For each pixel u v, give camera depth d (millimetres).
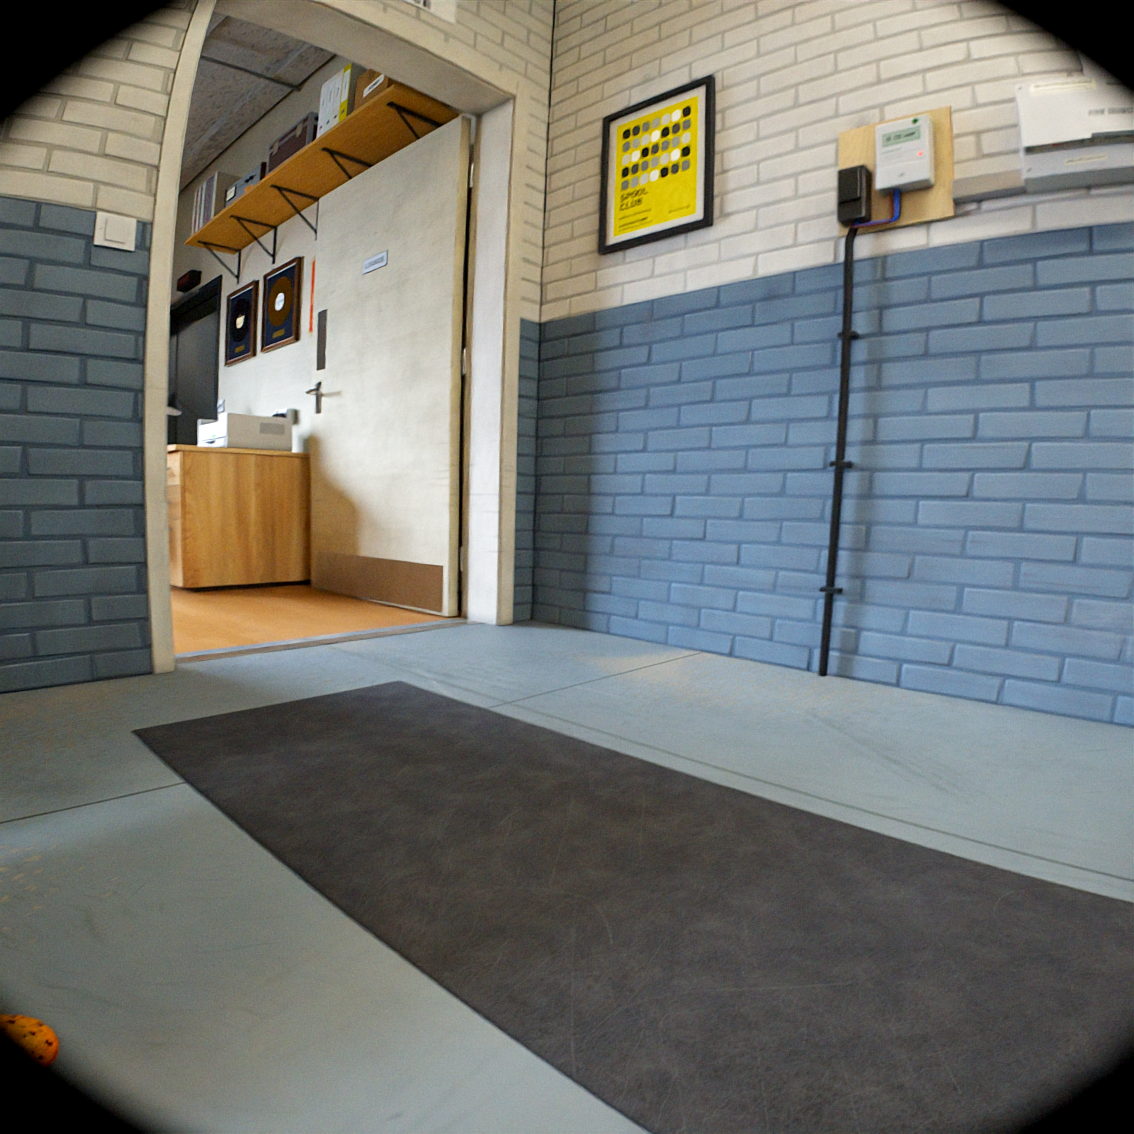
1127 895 666
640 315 2012
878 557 1607
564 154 2153
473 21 1897
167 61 1306
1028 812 898
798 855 782
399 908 654
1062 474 1334
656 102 1877
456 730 1203
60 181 1220
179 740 1089
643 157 1933
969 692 1490
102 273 1327
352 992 529
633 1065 455
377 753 1080
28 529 1300
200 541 2865
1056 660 1366
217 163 4058
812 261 1645
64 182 1227
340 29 1655
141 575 1481
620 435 2096
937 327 1472
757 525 1813
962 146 1376
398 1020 499
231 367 3943
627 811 896
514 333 2189
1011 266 1352
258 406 3705
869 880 723
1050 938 595
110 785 903
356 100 2399
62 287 1274
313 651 1823
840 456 1612
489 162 2151
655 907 671
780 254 1700
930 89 1396
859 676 1659
